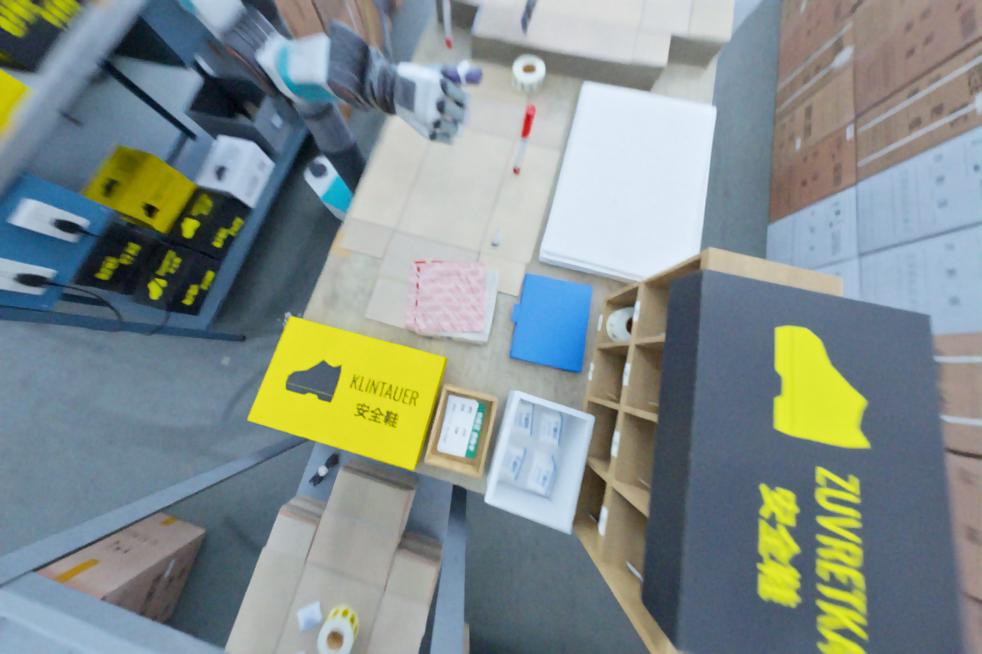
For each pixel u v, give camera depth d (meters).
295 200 1.420
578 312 0.422
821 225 1.087
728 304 0.198
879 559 0.162
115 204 0.952
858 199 0.991
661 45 0.497
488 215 0.476
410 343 0.432
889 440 0.176
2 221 0.578
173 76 1.632
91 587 0.795
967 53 0.828
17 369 1.263
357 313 0.445
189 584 1.056
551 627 0.995
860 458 0.174
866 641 0.154
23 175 0.586
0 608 0.170
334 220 1.388
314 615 0.478
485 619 1.006
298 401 0.384
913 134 0.895
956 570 0.160
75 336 1.290
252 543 1.081
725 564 0.164
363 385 0.386
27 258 0.621
